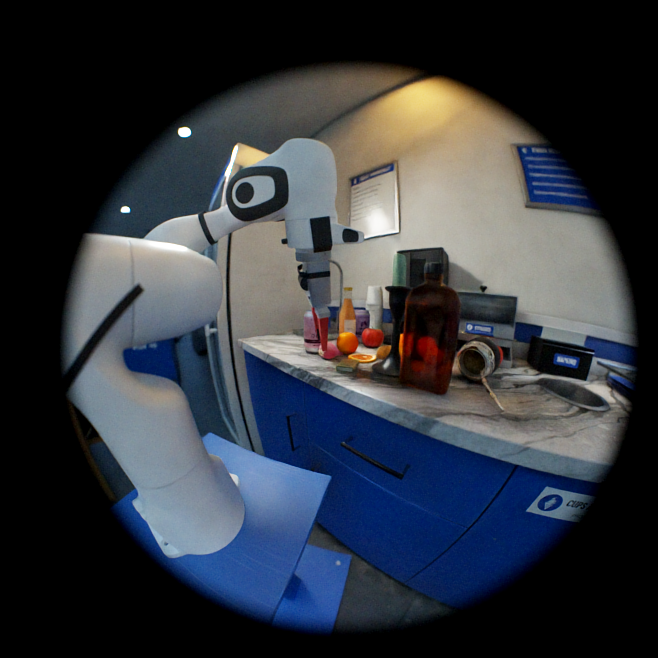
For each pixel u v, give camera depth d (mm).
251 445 932
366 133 672
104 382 62
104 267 54
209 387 2000
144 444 90
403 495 283
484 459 184
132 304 83
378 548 370
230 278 711
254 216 211
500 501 164
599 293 264
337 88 469
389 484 302
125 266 70
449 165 498
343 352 489
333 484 436
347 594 333
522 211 388
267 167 166
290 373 420
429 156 533
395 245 764
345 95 529
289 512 212
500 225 461
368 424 312
